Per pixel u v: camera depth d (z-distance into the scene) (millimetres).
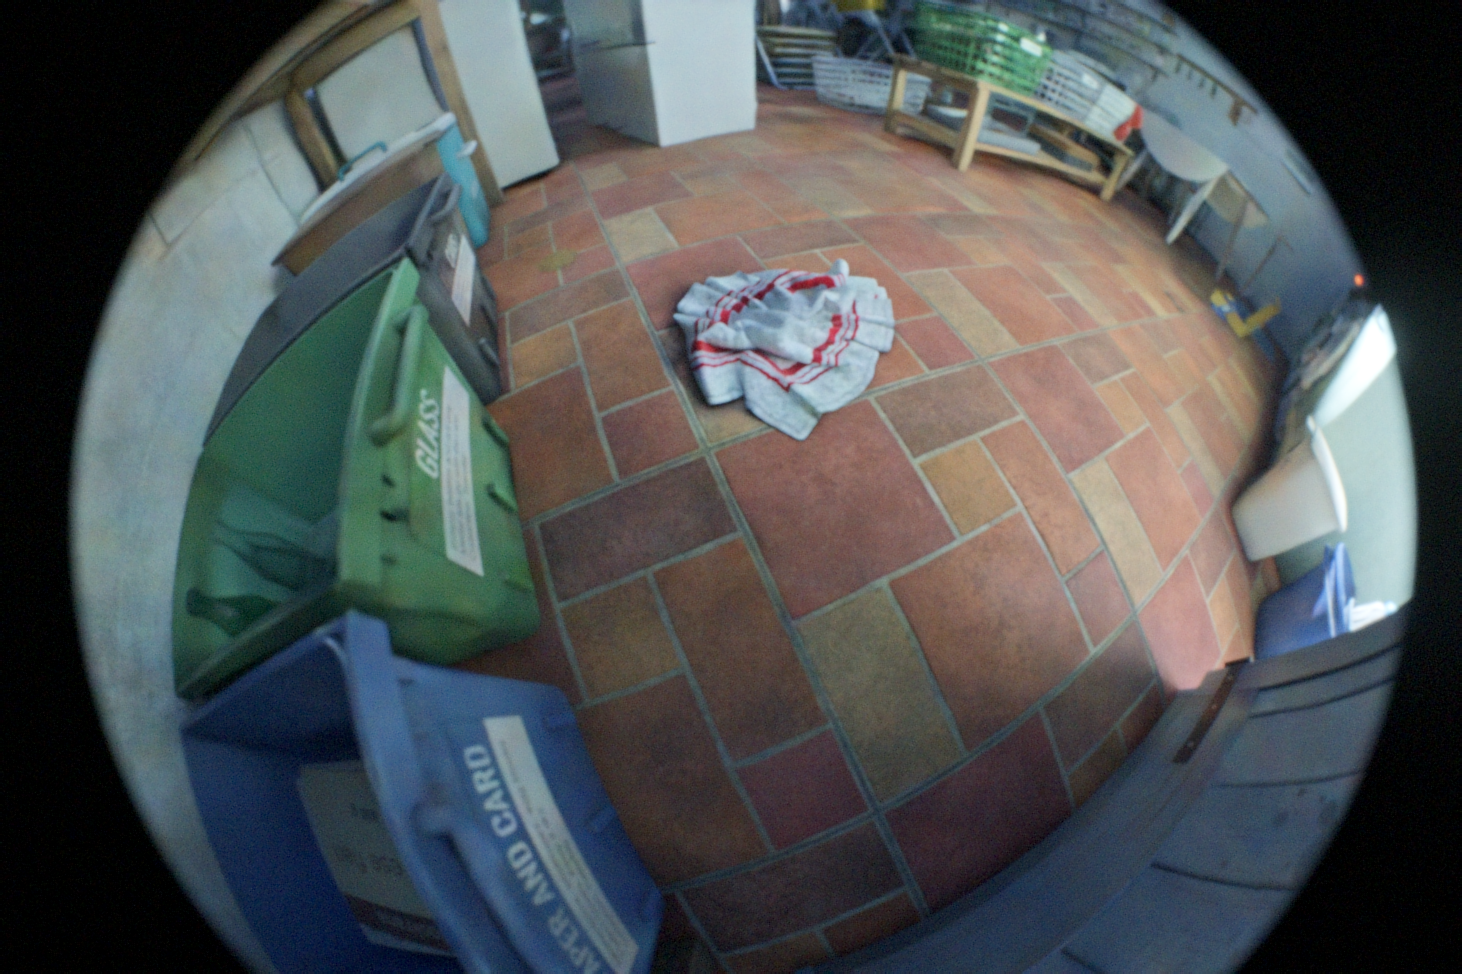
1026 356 552
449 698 194
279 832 143
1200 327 685
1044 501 456
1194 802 145
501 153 710
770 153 855
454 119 481
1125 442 494
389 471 208
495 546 358
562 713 350
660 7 437
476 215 651
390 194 346
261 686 116
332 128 288
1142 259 803
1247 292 979
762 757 365
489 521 362
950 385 523
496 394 520
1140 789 228
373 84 260
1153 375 561
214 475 220
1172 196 1155
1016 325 580
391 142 469
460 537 289
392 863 179
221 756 118
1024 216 783
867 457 480
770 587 429
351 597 149
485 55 390
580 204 758
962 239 685
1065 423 503
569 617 416
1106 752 331
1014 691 374
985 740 358
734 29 578
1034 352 556
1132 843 170
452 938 77
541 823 210
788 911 296
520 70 490
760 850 326
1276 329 839
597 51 688
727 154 853
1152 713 339
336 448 357
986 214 755
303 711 172
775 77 1317
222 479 236
